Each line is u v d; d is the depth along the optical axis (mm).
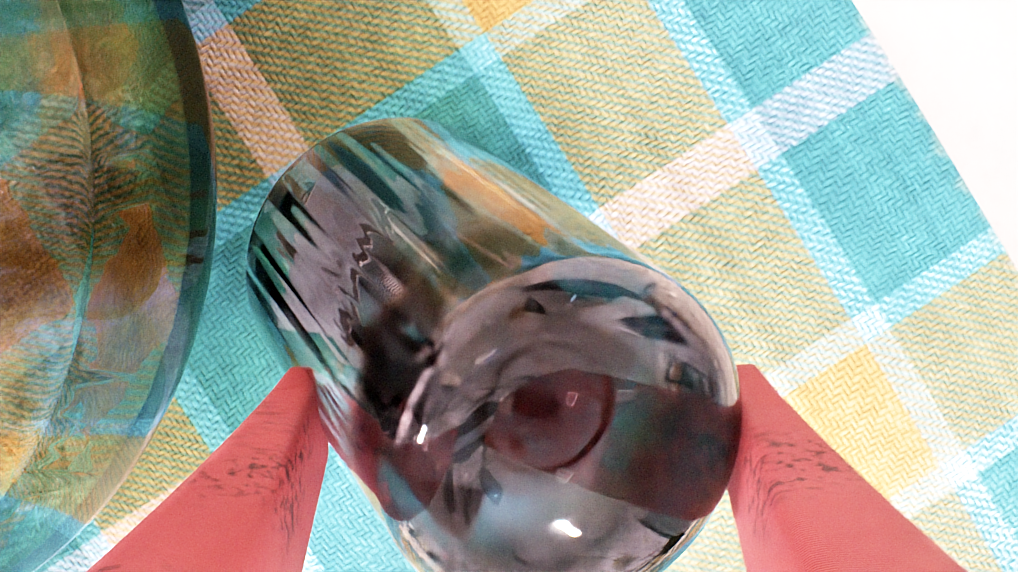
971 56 209
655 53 207
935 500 212
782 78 207
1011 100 210
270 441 142
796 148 208
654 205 209
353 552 217
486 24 207
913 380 210
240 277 213
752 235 209
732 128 208
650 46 207
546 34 207
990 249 208
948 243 208
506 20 207
